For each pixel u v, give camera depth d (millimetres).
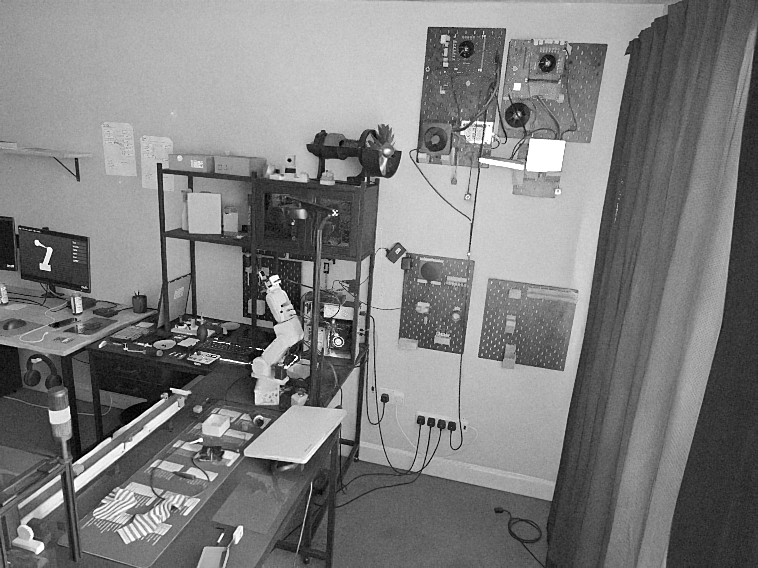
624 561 1320
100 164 3001
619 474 1458
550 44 2246
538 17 2263
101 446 1681
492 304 2625
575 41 2251
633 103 1771
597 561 1670
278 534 1505
